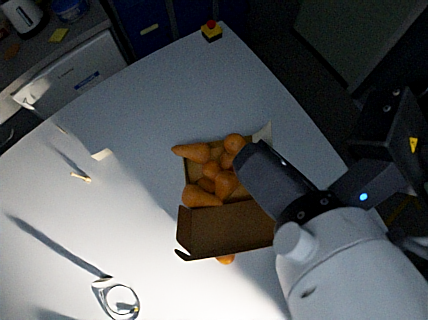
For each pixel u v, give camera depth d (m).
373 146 0.119
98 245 0.695
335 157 0.782
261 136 0.311
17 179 0.756
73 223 0.714
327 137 1.625
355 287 0.080
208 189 0.689
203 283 0.667
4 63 0.759
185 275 0.674
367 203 0.137
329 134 1.632
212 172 0.699
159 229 0.714
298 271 0.109
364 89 1.571
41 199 0.736
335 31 1.479
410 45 1.046
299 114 0.829
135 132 0.809
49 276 0.657
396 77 1.265
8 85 0.720
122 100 0.848
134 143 0.797
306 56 1.840
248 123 0.817
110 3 0.874
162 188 0.752
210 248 0.486
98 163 0.776
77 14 0.781
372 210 0.726
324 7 1.421
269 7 1.448
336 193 0.148
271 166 0.161
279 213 0.159
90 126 0.818
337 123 1.658
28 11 0.701
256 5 1.376
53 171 0.767
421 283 0.072
